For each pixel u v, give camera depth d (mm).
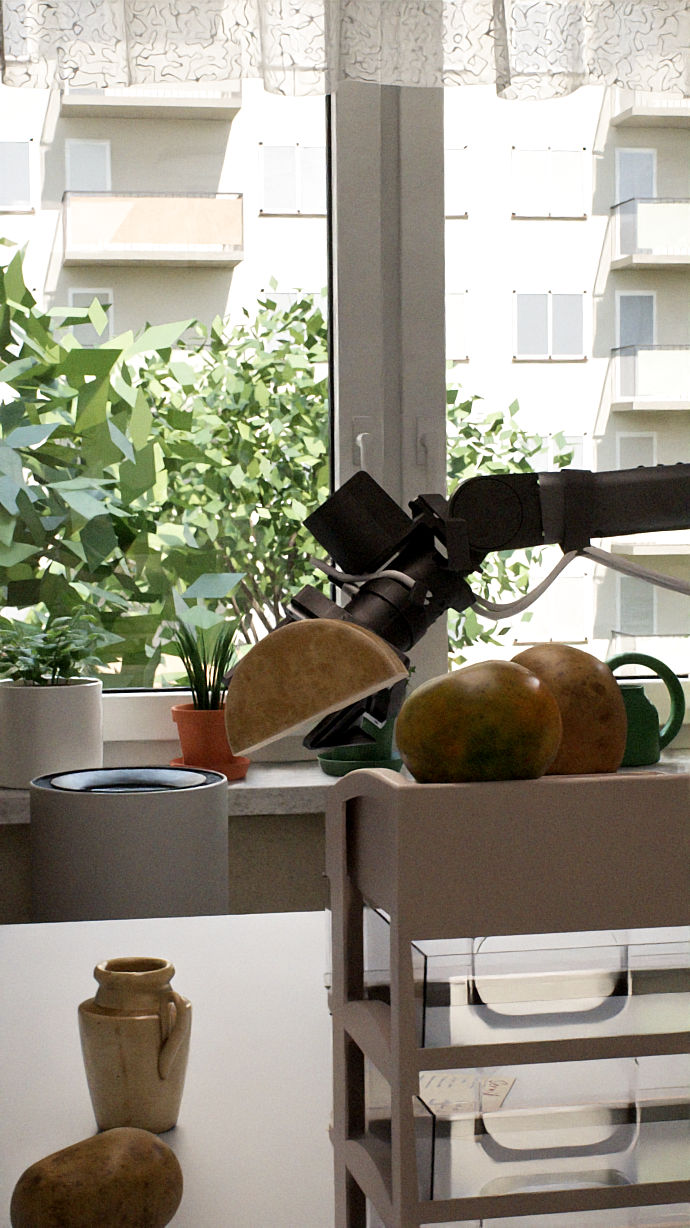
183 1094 1510
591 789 1005
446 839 992
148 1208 1180
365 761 2885
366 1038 1065
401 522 1616
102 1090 1410
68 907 2511
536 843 1001
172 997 1388
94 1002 1423
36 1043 1652
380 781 1020
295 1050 1624
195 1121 1446
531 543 1624
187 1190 1306
